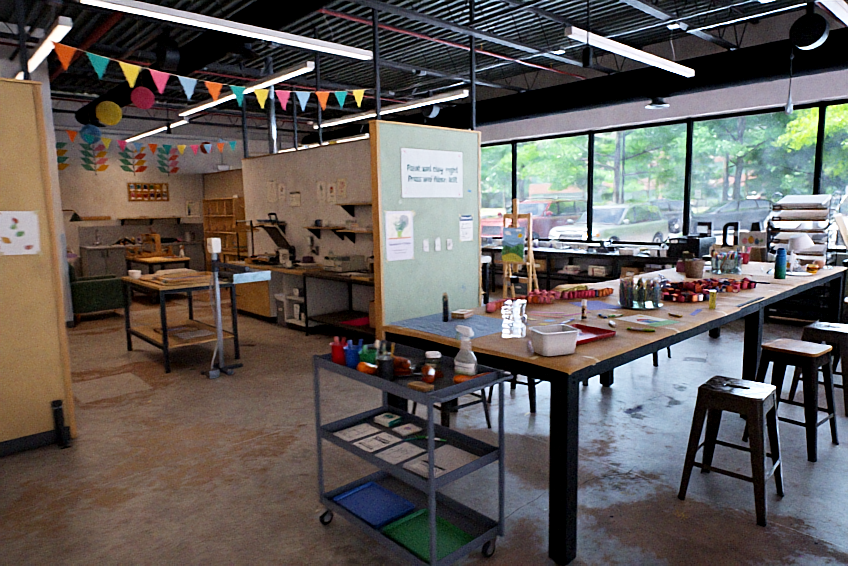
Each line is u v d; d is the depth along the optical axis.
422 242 6.045
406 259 5.912
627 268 8.463
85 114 9.437
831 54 6.057
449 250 6.333
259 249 9.245
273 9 4.648
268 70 8.835
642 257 8.159
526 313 3.498
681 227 26.438
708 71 6.965
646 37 8.193
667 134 31.322
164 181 12.430
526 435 3.870
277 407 4.509
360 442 2.690
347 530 2.768
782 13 7.313
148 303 9.767
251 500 3.071
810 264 5.276
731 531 2.700
